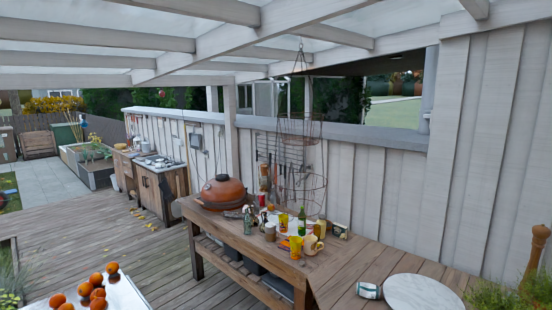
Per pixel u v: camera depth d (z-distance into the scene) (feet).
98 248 11.046
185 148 12.892
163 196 12.117
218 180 8.038
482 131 4.527
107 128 21.970
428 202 5.337
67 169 22.535
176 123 13.103
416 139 5.709
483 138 4.534
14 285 8.877
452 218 5.144
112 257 10.434
